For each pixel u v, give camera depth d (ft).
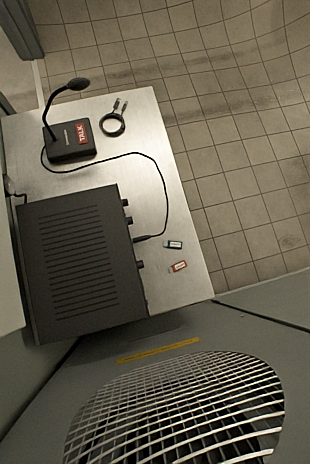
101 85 5.495
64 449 0.974
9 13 4.820
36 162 2.121
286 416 0.826
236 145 5.362
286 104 5.658
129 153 2.167
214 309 2.696
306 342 1.262
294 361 1.109
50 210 1.726
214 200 5.087
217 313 2.478
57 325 1.580
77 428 1.058
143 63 5.674
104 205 1.752
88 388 1.409
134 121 2.245
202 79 5.666
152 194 2.117
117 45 5.746
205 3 6.083
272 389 1.169
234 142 5.374
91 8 5.891
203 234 4.934
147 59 5.704
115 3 5.956
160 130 2.240
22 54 5.400
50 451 0.989
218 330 1.914
